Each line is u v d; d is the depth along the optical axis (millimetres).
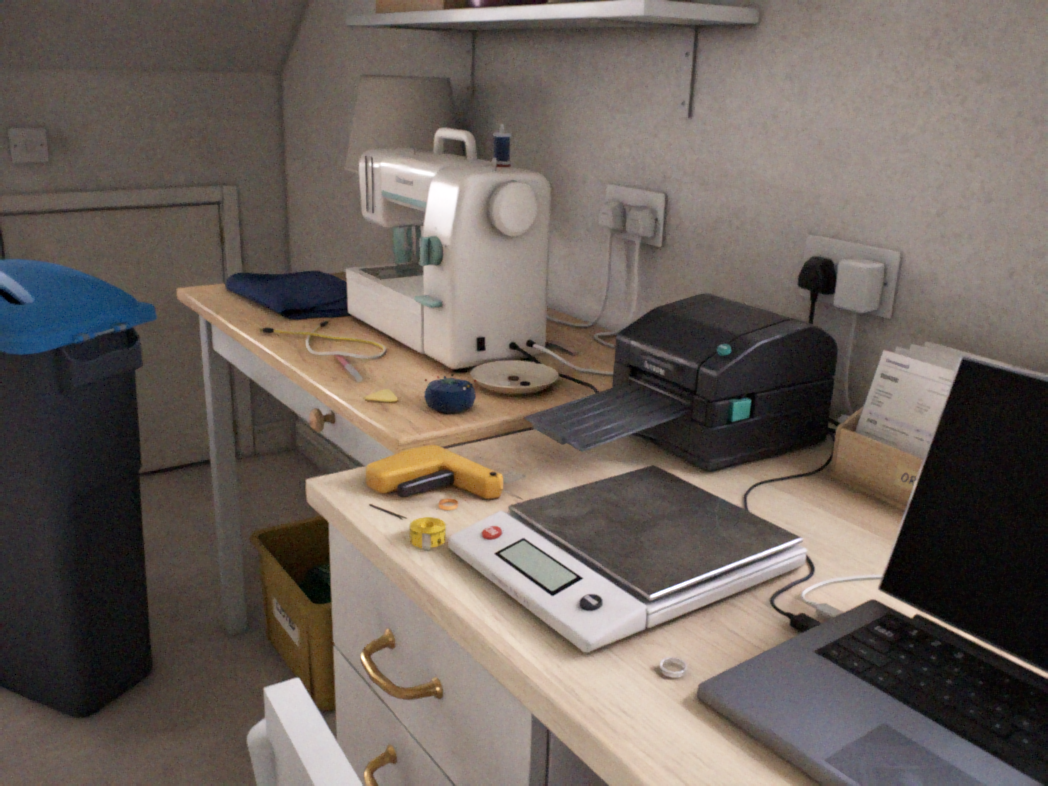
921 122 1142
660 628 794
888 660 730
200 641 2040
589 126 1647
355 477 1063
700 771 633
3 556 1739
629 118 1561
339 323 1644
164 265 2696
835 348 1155
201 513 2610
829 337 1143
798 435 1164
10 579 1750
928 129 1137
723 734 669
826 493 1060
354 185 2445
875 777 610
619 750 650
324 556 2100
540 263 1405
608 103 1597
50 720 1784
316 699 1829
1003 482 757
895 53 1156
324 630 1764
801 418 1158
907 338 1204
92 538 1712
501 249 1362
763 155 1346
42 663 1784
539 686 715
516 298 1400
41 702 1826
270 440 3014
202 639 2047
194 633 2067
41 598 1725
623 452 1156
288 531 2036
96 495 1701
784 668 719
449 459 1052
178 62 2541
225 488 1959
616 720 680
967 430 784
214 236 2753
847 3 1199
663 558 837
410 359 1457
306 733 449
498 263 1366
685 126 1461
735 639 782
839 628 773
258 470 2894
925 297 1175
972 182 1102
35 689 1819
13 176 2422
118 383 1688
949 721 663
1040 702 688
